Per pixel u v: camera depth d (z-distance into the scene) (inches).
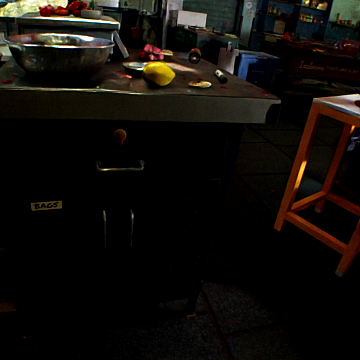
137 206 35.95
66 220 34.30
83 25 36.93
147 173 34.22
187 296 45.68
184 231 39.65
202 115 32.17
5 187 30.68
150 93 29.70
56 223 34.14
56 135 29.65
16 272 35.73
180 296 45.26
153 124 31.74
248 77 162.99
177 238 39.87
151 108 30.37
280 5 251.11
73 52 27.24
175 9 185.72
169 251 40.54
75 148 30.74
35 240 34.43
